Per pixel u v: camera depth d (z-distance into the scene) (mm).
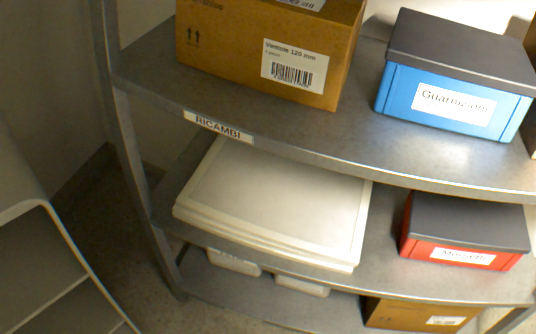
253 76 546
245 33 520
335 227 713
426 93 578
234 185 723
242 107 505
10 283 274
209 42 526
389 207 872
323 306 839
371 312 772
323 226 705
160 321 660
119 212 931
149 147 1084
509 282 702
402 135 564
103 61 435
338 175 872
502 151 585
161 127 1042
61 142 826
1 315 224
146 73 481
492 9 875
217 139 852
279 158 859
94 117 1017
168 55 546
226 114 478
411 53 559
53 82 789
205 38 524
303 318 779
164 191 661
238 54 533
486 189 491
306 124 521
